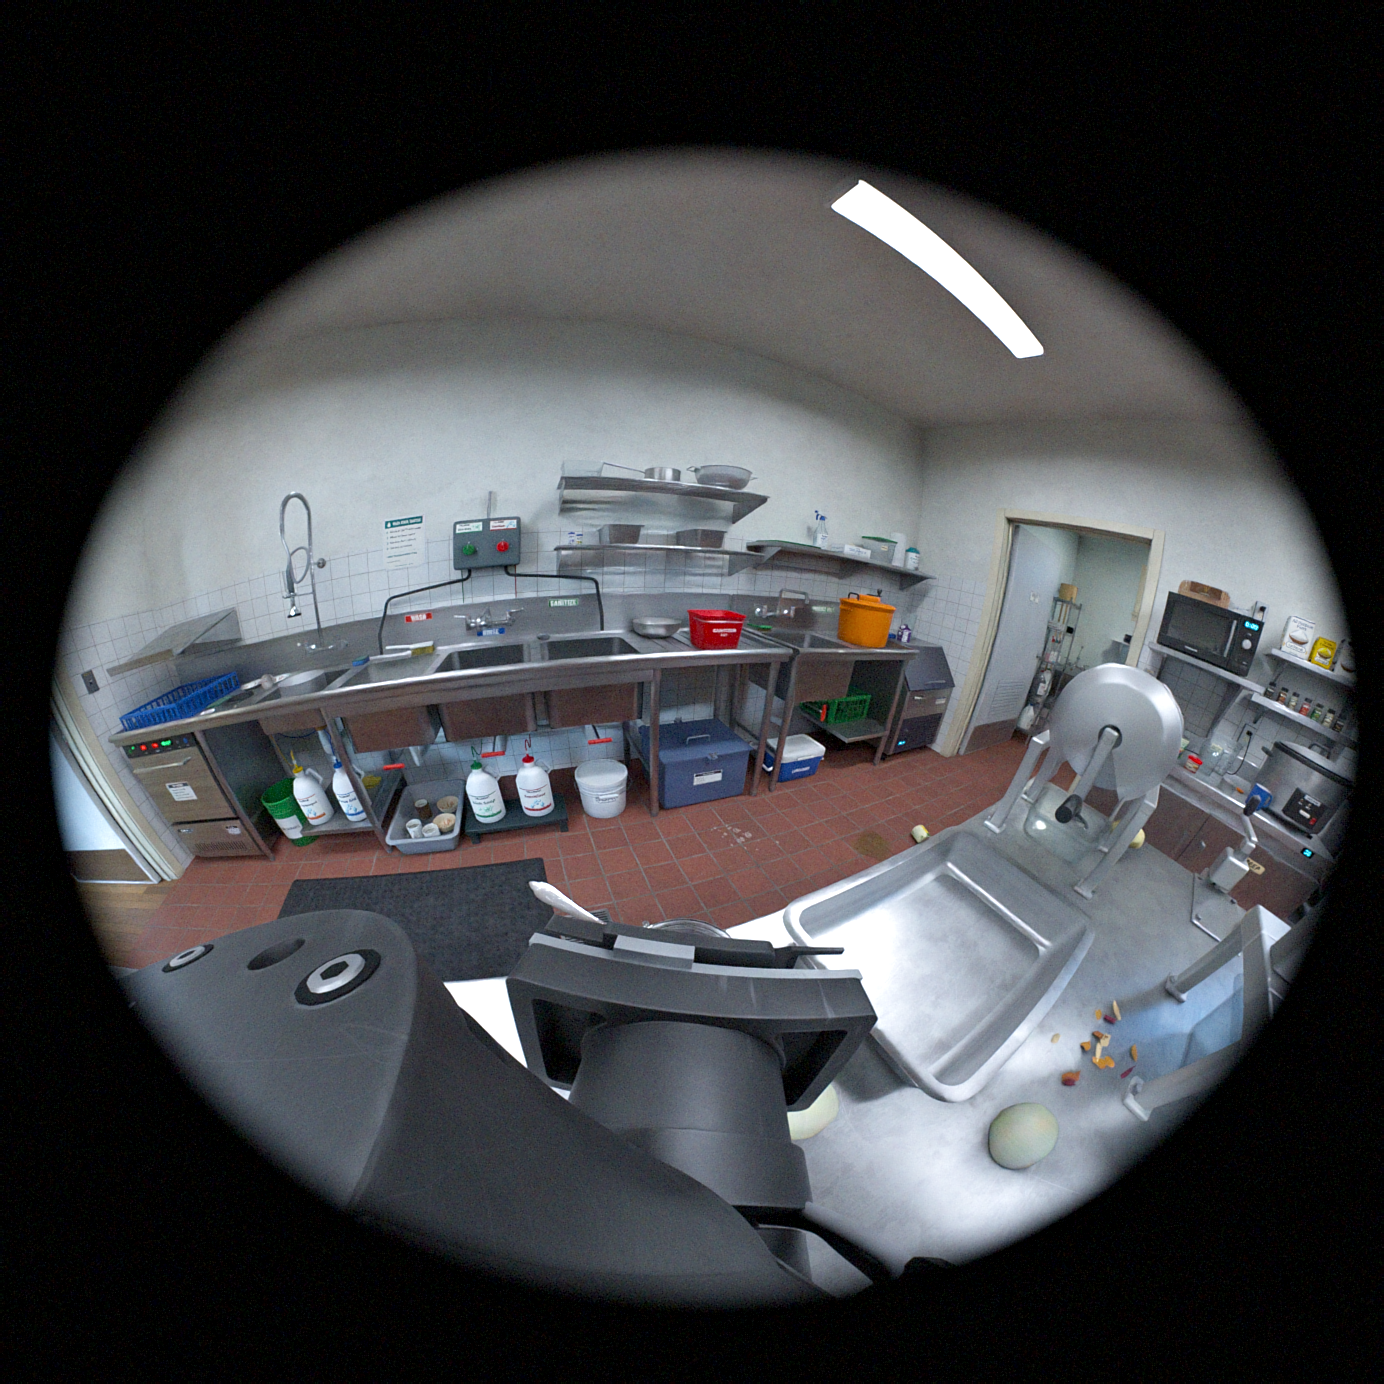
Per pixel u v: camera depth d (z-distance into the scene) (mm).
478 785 1473
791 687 1842
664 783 1849
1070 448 1125
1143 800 280
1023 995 227
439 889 1232
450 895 1218
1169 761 257
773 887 1478
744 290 779
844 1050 74
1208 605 628
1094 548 2384
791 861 1629
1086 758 404
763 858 1645
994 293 402
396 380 811
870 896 378
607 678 1434
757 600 2179
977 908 367
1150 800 274
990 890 380
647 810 1930
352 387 716
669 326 1106
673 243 483
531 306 790
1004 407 1243
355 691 990
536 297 730
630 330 1099
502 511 1442
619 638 1840
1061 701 414
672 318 1029
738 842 1742
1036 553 1987
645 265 609
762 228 388
